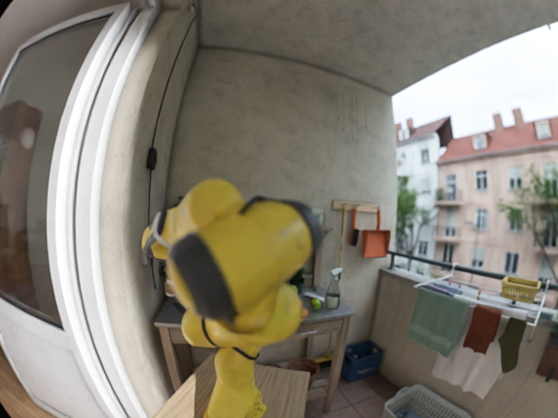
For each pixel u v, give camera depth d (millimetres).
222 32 1002
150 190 824
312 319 891
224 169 1206
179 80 949
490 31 526
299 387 576
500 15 364
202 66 1131
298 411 457
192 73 1112
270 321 234
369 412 922
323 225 1362
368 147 1540
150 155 742
